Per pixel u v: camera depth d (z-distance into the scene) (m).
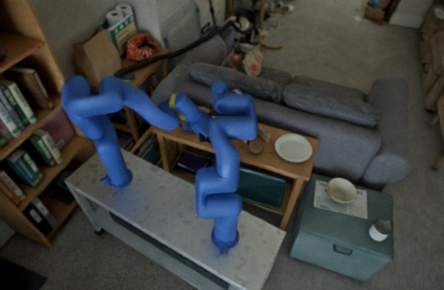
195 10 2.767
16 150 1.568
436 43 2.931
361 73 3.260
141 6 2.240
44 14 1.727
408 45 3.679
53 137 1.786
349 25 3.977
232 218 1.137
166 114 1.212
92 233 1.976
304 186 2.082
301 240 1.699
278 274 1.838
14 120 1.449
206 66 1.875
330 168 1.879
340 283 1.814
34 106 1.610
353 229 1.613
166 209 1.437
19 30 1.442
